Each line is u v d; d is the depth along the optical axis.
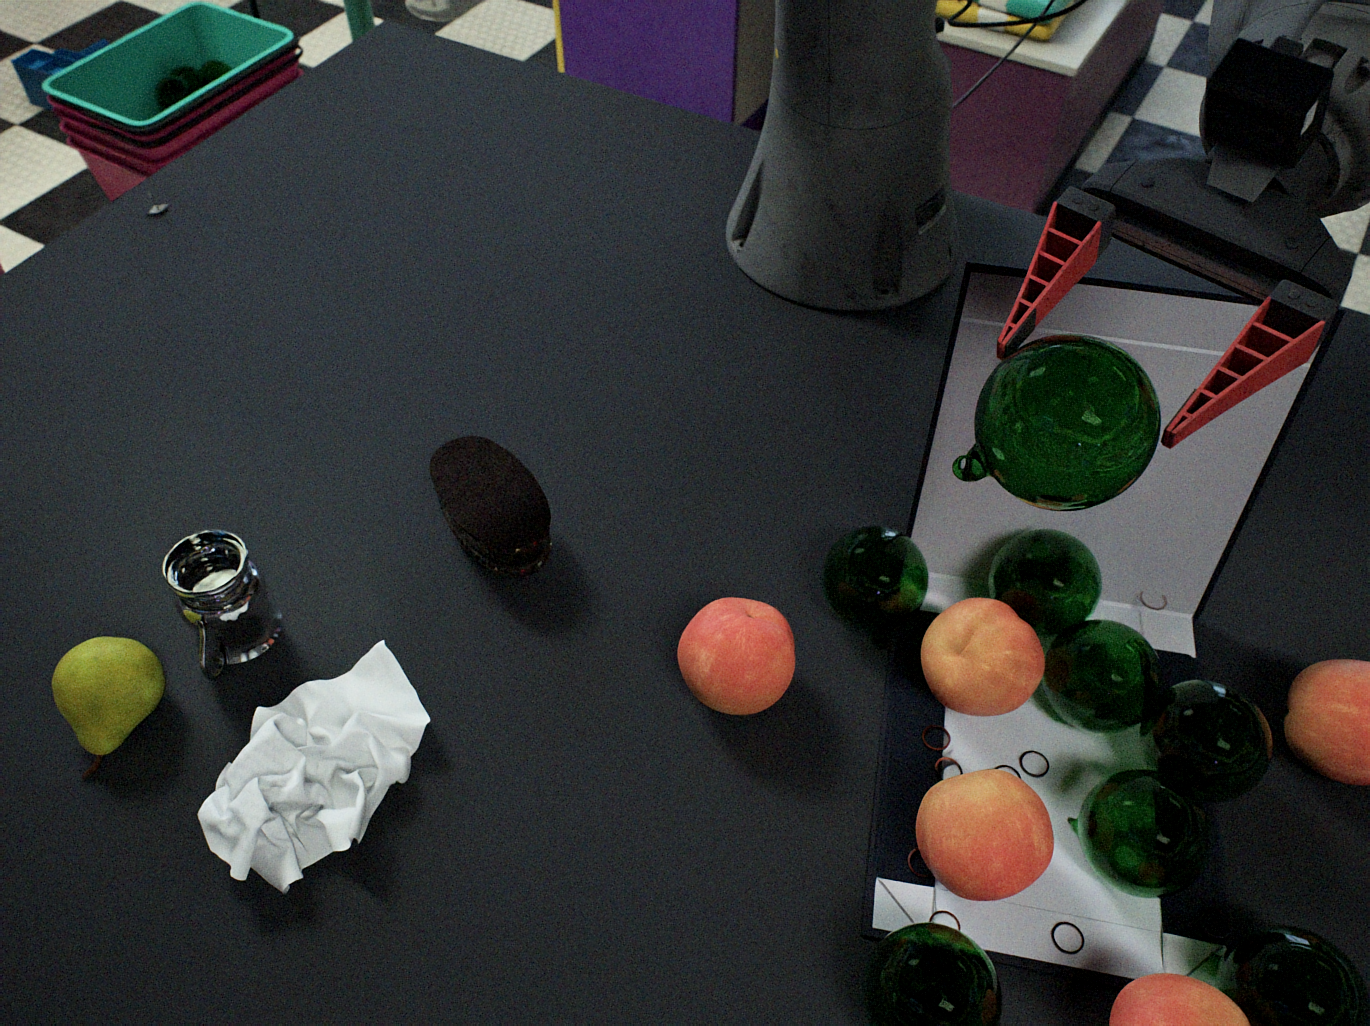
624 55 2.732
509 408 1.025
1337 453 0.996
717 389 1.043
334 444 0.995
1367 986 0.703
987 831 0.679
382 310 1.112
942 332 1.096
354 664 0.849
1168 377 0.752
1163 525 0.827
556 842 0.759
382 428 1.008
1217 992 0.629
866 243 1.075
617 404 1.029
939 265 1.127
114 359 1.063
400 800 0.778
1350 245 2.575
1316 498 0.962
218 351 1.072
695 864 0.750
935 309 1.119
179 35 2.504
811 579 0.903
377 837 0.761
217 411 1.020
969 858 0.679
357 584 0.896
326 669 0.846
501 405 1.027
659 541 0.927
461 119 1.336
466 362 1.064
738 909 0.731
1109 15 2.392
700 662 0.774
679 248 1.179
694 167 1.275
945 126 1.046
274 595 0.889
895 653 0.855
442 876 0.744
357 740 0.768
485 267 1.156
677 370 1.059
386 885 0.740
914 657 0.850
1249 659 0.857
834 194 1.050
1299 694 0.770
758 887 0.740
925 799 0.725
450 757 0.799
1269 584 0.903
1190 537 0.829
